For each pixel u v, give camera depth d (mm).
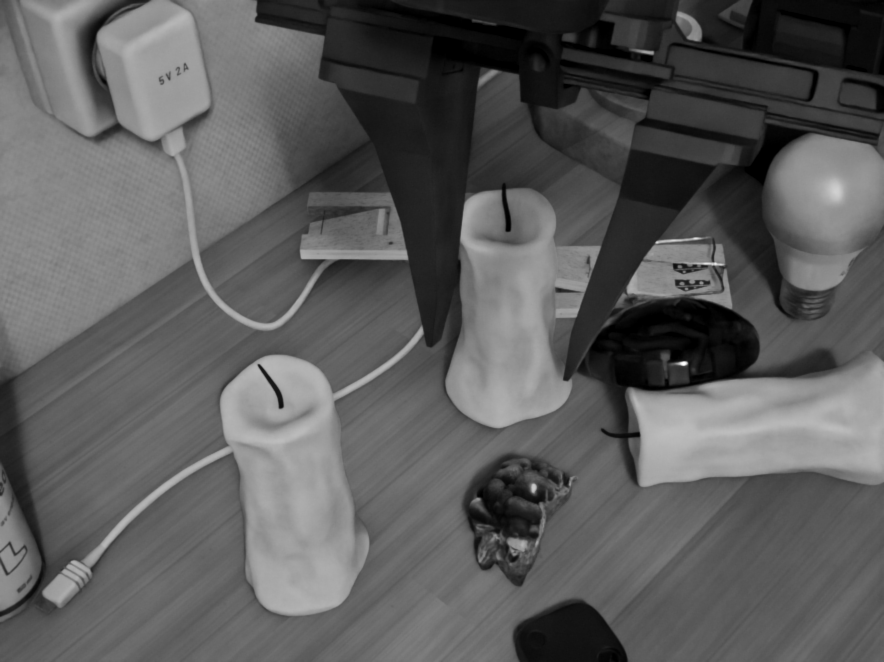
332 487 562
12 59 624
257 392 546
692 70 356
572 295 724
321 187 809
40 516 647
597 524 627
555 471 618
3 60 621
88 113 612
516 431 669
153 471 663
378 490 648
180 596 611
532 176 807
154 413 689
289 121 783
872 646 576
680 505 632
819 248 648
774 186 649
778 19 688
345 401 689
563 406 679
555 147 821
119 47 580
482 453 660
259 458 534
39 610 610
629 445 648
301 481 542
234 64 730
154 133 608
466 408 668
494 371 648
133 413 690
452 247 394
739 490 637
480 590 605
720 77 354
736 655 576
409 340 717
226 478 657
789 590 597
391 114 355
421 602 603
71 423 688
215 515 642
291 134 789
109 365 715
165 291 753
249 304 742
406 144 364
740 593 597
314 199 770
